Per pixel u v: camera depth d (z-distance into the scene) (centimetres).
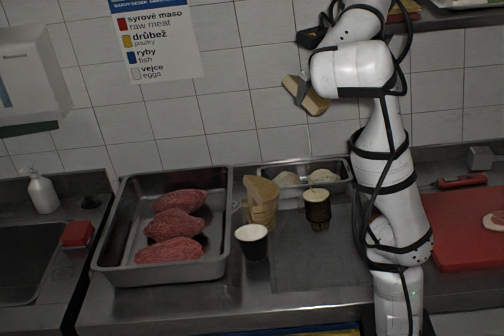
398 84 181.3
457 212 159.6
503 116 187.6
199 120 187.7
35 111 171.4
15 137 190.4
